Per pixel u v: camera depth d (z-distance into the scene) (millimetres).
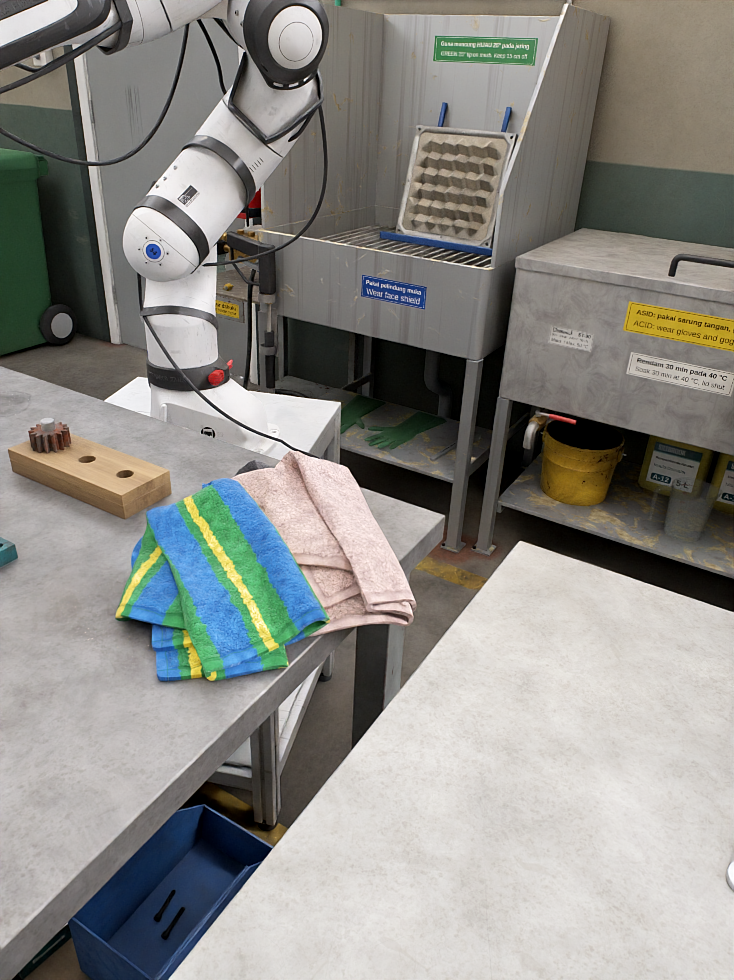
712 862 430
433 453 2294
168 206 990
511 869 420
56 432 774
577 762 488
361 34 2296
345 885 407
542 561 692
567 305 1809
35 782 455
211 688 531
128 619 587
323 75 2195
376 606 589
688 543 2020
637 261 1842
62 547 675
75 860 412
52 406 946
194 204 1011
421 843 431
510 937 386
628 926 394
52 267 3749
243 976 364
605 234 2157
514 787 469
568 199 2206
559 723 517
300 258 2108
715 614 634
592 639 598
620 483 2307
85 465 755
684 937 391
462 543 2270
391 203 2617
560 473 2144
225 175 1015
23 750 476
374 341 2886
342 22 2200
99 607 604
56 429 781
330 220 2435
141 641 571
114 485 722
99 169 3336
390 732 503
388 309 2027
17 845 419
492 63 2260
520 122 2287
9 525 703
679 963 379
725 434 1739
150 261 1000
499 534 2336
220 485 637
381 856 423
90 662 548
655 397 1789
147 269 1011
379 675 804
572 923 394
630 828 447
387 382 2977
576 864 424
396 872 415
